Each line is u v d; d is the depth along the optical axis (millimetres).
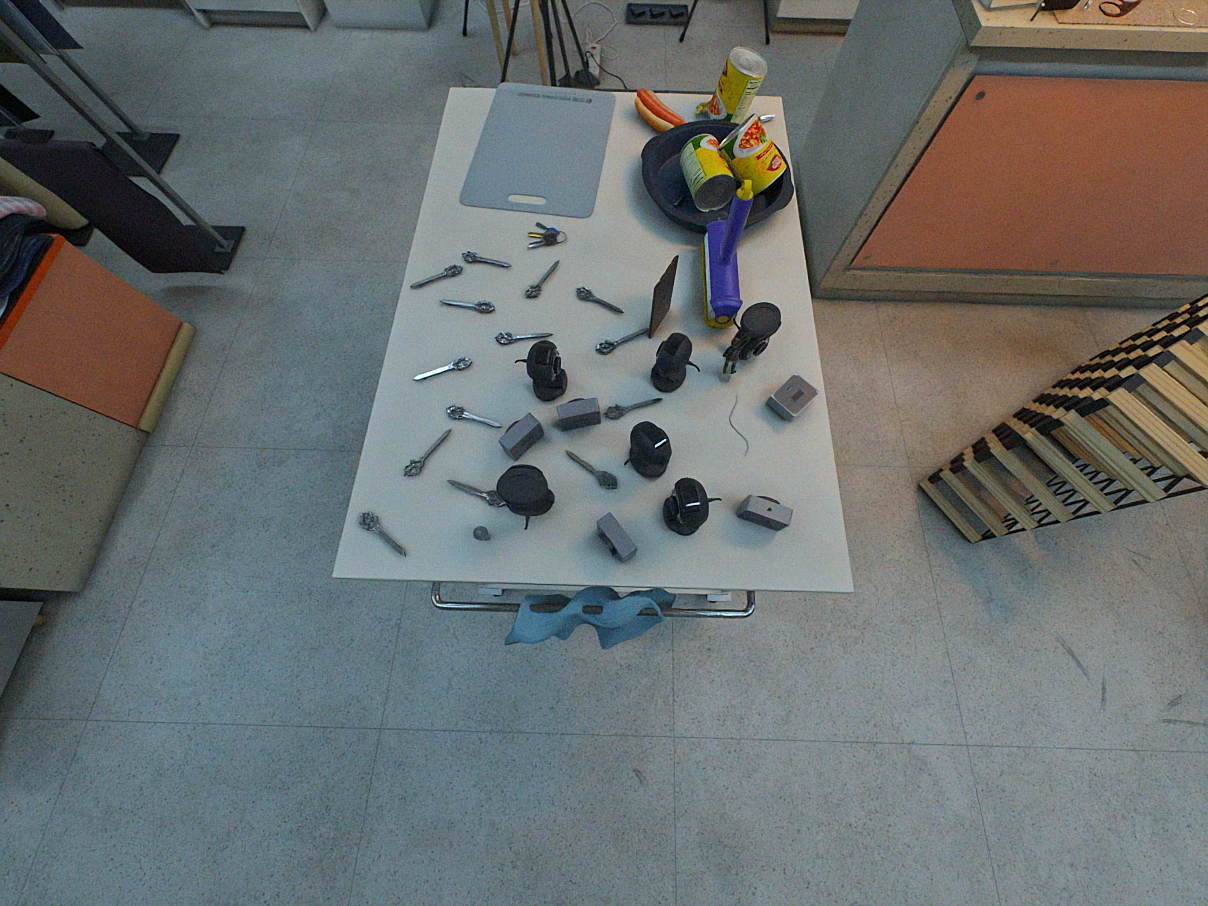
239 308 1754
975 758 1255
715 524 650
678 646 1348
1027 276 1633
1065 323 1768
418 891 1142
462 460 680
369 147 2069
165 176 1993
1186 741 1275
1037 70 1046
